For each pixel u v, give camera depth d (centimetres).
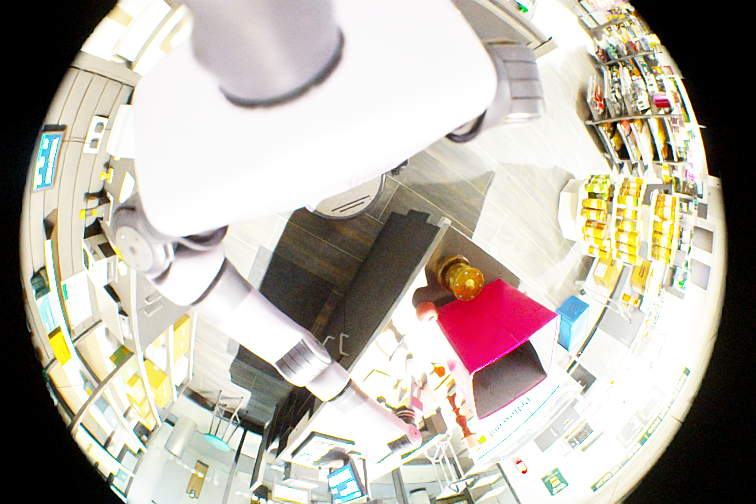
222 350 160.8
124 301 53.7
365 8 7.7
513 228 162.7
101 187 39.2
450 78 9.5
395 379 70.8
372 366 68.1
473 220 157.0
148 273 15.4
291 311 157.8
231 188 9.8
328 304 159.8
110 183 41.4
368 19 8.0
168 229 10.3
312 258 150.6
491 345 42.4
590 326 223.7
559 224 168.6
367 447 82.7
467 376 40.3
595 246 141.9
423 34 8.6
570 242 175.8
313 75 8.1
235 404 179.1
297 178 11.0
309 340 34.8
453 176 147.7
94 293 44.9
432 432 67.7
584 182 124.7
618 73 88.5
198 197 9.6
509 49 12.0
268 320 28.2
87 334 34.6
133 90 31.9
